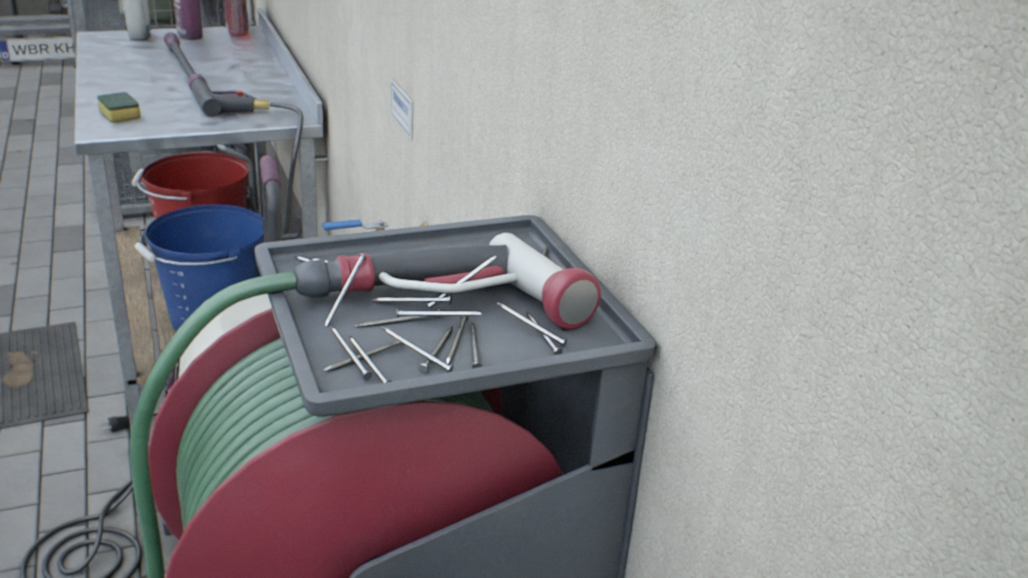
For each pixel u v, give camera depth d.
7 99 4.541
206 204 2.618
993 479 0.512
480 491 0.888
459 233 1.023
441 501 0.876
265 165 1.867
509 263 0.912
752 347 0.709
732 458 0.753
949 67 0.505
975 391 0.517
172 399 0.954
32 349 2.718
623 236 0.879
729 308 0.731
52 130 4.223
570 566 0.938
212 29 2.766
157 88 2.278
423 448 0.840
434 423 0.832
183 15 2.624
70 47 5.019
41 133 4.185
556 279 0.852
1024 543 0.498
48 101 4.545
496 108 1.142
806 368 0.652
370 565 0.844
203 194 2.593
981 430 0.516
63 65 5.068
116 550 2.065
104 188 2.032
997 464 0.508
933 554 0.561
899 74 0.539
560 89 0.966
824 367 0.634
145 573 2.027
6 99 4.540
